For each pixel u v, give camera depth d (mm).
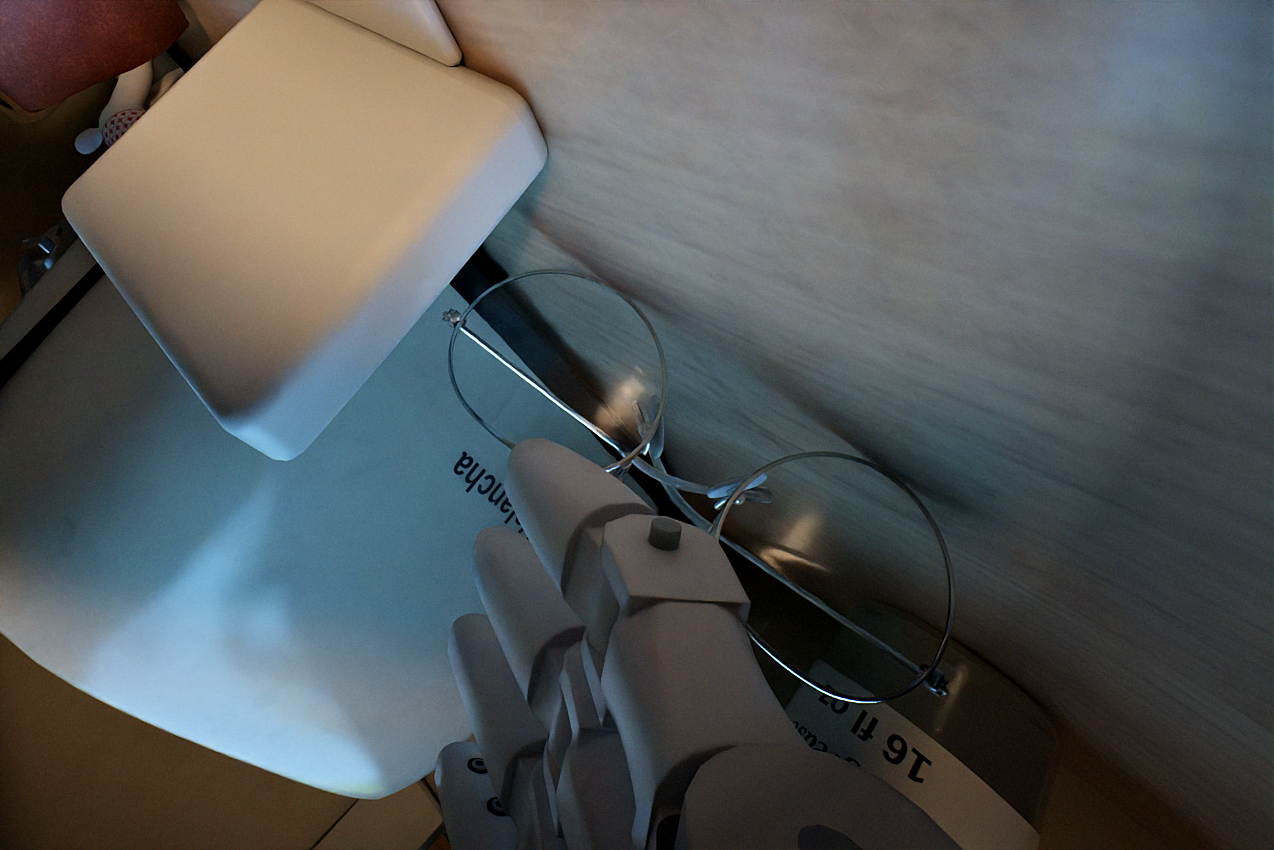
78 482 207
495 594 95
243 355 119
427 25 136
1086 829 221
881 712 193
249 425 114
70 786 457
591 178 144
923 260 86
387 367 232
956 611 177
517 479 93
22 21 253
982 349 89
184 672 208
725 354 161
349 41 162
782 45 80
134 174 162
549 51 120
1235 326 56
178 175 156
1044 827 225
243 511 214
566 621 82
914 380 108
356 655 234
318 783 239
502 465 255
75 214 162
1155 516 83
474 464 249
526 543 103
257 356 118
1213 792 140
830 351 122
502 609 92
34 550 200
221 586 211
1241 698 101
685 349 178
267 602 218
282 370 116
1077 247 65
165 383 218
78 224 160
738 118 95
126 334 233
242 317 125
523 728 85
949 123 69
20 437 224
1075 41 52
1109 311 67
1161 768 152
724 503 151
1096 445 83
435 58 144
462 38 140
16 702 544
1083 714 164
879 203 85
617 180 136
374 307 123
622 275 172
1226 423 64
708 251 130
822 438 155
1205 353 60
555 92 129
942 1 60
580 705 67
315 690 229
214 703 214
